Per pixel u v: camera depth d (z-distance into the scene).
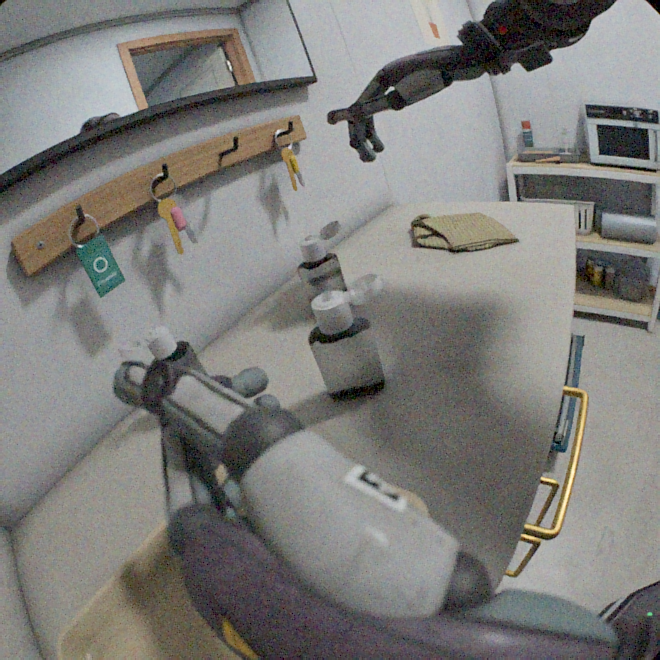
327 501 0.057
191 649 0.117
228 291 0.407
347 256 0.485
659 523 0.573
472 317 0.288
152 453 0.261
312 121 0.461
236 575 0.053
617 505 0.708
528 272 0.318
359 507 0.056
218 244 0.384
